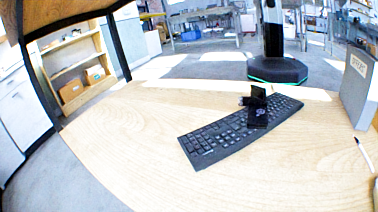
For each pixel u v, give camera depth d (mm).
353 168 172
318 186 196
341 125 296
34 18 286
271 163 293
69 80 1691
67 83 1615
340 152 230
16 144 716
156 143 435
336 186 170
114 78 2118
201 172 321
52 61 1390
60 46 1329
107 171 359
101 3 617
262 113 399
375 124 198
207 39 2993
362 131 231
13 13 135
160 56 3293
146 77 2043
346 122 294
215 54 2458
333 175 195
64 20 535
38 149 961
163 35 5585
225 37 2897
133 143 452
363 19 1583
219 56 2293
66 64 1603
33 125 915
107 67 2086
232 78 1445
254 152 335
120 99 794
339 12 2047
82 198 536
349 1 1666
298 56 1793
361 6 1357
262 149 335
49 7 303
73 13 539
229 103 547
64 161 794
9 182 491
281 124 390
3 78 530
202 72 1752
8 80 601
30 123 882
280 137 350
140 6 7401
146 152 408
